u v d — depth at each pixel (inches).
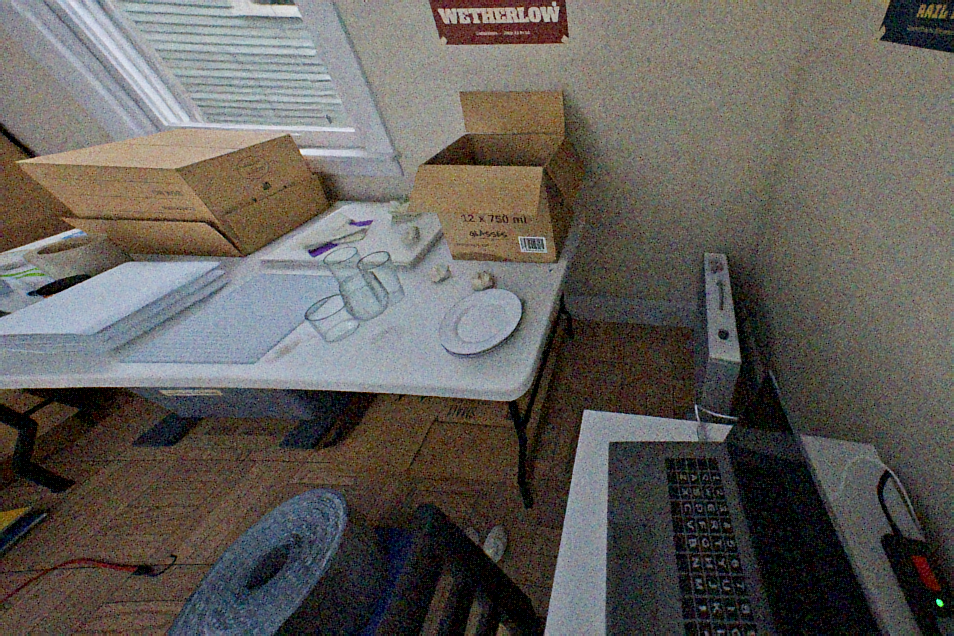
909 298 24.95
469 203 35.67
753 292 60.19
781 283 47.77
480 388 29.75
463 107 45.82
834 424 34.37
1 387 34.39
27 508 48.41
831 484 23.78
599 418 27.31
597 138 51.52
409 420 53.38
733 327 44.71
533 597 39.73
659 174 53.50
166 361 33.70
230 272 43.95
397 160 56.75
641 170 53.47
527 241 41.92
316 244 45.77
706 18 42.20
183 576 43.70
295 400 47.68
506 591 23.77
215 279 40.60
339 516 33.67
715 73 45.24
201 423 52.91
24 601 44.14
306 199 52.58
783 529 18.30
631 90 47.43
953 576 22.44
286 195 49.70
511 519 45.03
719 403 45.29
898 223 26.10
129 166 40.73
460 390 29.97
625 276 65.14
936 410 22.90
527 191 35.62
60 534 48.37
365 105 51.93
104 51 54.40
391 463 48.74
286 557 33.31
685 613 18.88
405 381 30.53
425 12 45.24
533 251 42.66
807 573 16.55
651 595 19.38
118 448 55.77
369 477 49.36
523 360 31.81
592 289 67.80
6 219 60.97
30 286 41.91
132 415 59.68
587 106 49.20
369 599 35.99
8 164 60.95
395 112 52.84
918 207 24.32
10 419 48.00
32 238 62.51
